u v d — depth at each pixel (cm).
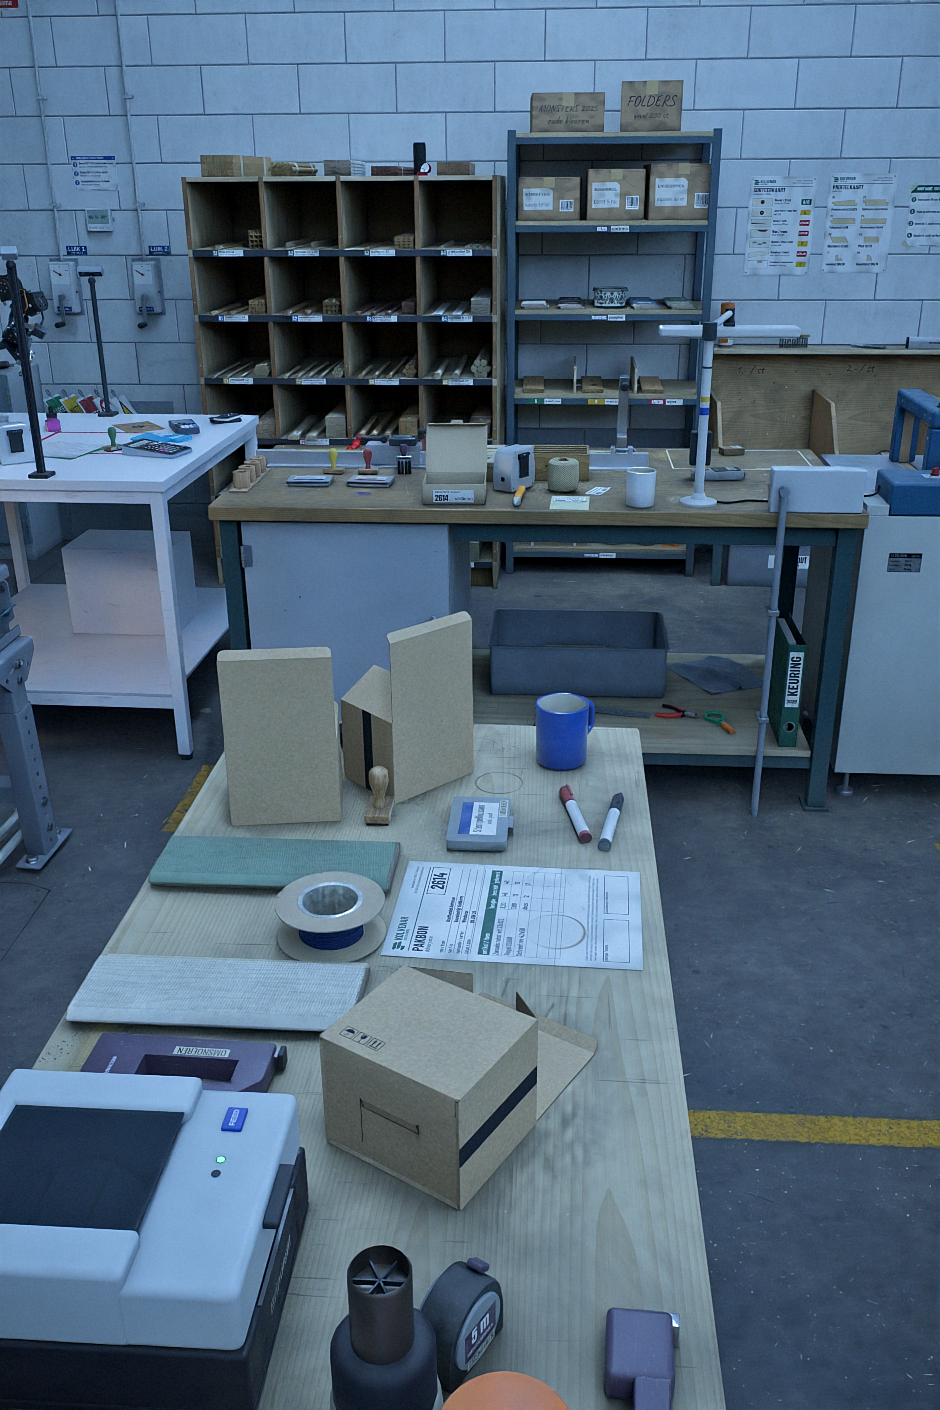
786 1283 204.2
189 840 157.9
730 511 323.0
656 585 557.6
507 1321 93.6
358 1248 100.1
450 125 544.0
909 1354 191.7
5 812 359.0
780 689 352.4
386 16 528.8
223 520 332.6
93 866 330.3
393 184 553.6
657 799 364.4
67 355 596.1
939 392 571.7
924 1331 195.5
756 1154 231.3
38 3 536.2
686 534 329.0
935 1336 194.7
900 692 349.0
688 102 533.8
